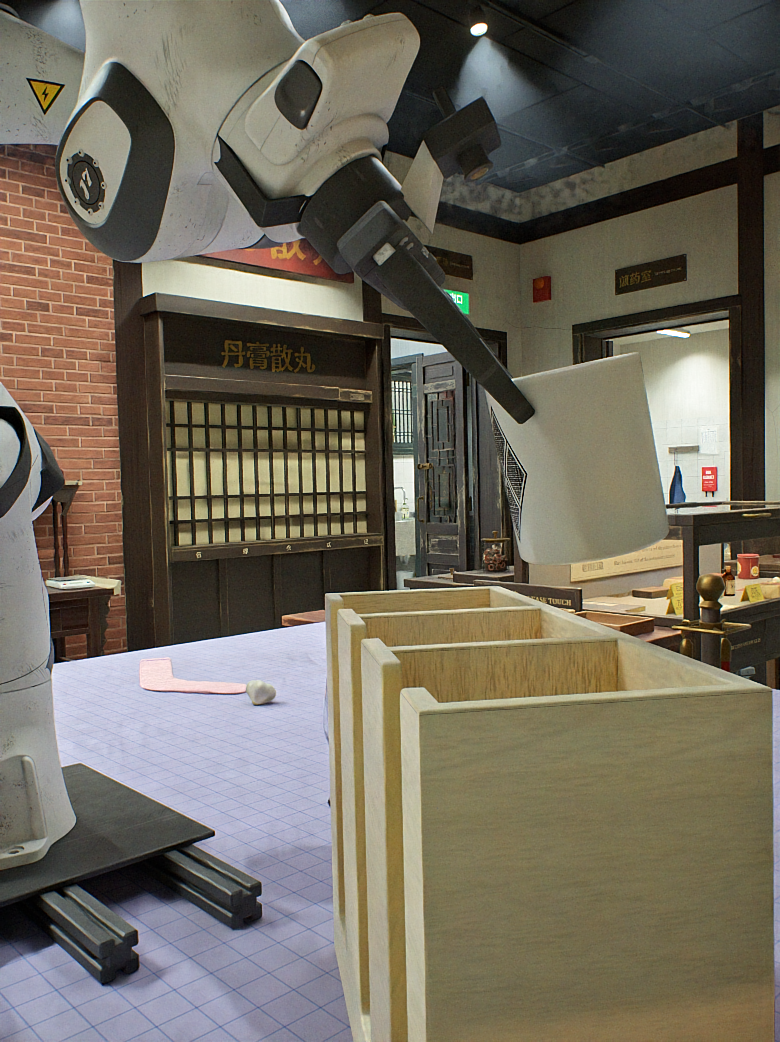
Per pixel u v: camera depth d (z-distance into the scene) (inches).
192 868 29.23
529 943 12.46
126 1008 23.42
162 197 19.51
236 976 24.83
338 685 24.50
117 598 153.84
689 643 72.04
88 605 132.80
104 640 134.51
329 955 25.82
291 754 45.50
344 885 24.75
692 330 403.09
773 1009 13.12
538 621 21.82
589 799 12.52
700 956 12.89
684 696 12.70
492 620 21.63
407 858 13.31
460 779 12.20
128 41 18.38
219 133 17.93
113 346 152.63
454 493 232.65
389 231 16.04
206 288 164.70
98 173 19.45
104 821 32.98
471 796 12.23
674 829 12.75
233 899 27.40
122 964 24.90
